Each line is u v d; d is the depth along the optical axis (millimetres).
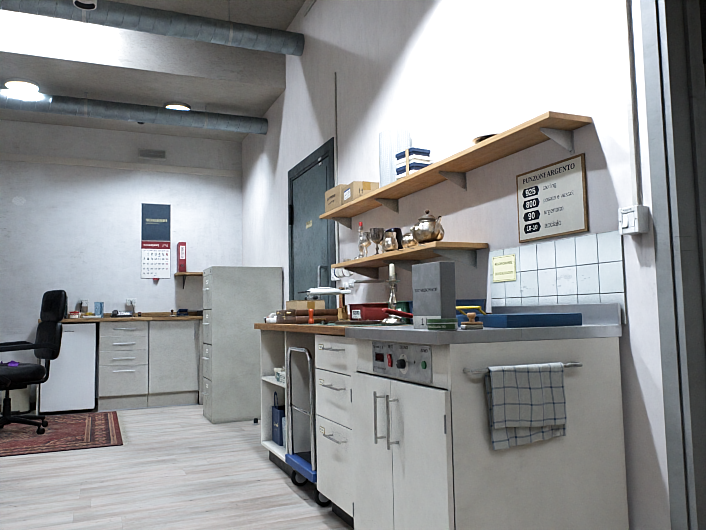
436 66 2988
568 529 1750
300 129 4998
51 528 2603
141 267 6509
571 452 1777
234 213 6958
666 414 1749
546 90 2249
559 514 1742
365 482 2098
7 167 6094
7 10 4185
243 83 5268
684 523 1691
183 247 6417
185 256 6417
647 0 1830
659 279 1777
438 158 2958
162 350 6020
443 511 1627
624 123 1913
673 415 1728
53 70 4916
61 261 6216
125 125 6362
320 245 4501
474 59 2685
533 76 2318
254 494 3041
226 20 5224
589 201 2044
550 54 2232
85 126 6370
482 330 1690
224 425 4960
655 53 1801
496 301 2499
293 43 4896
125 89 5356
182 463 3708
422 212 3097
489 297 2558
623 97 1918
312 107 4724
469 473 1637
